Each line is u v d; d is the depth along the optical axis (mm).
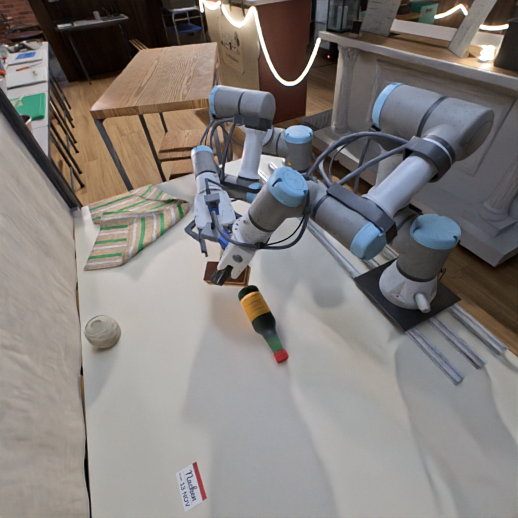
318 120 3077
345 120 2407
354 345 658
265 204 446
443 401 568
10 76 2503
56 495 432
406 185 422
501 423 536
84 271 872
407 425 544
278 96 3088
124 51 5218
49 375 542
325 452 524
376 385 596
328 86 4004
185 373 639
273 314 727
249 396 598
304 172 964
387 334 670
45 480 426
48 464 448
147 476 517
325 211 459
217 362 652
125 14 4913
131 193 1137
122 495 501
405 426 543
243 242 522
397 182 424
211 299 771
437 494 475
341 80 2203
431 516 458
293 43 2811
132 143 3192
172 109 1165
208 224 572
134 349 687
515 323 1467
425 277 620
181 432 561
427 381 595
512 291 1595
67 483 469
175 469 521
